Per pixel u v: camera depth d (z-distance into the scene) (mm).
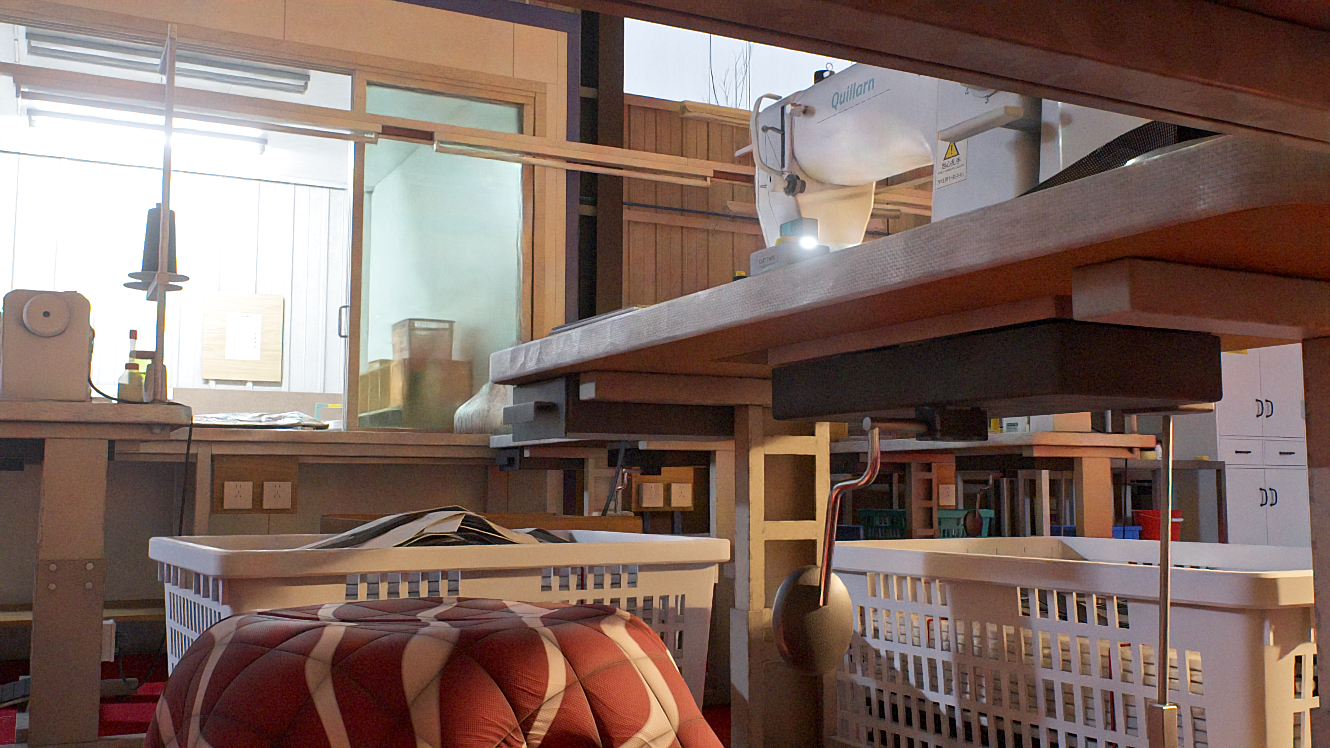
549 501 4350
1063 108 895
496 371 1598
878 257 876
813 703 1586
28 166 7344
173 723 796
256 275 7888
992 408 1036
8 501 4227
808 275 955
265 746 717
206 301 7718
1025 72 415
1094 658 1360
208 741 723
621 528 2965
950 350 983
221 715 732
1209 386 949
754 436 1536
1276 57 445
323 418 7871
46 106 6490
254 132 6957
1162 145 708
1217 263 763
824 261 936
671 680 840
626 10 362
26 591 4228
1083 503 3911
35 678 2535
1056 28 395
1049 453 3855
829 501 1032
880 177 1256
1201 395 944
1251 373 7744
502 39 5209
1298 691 1302
